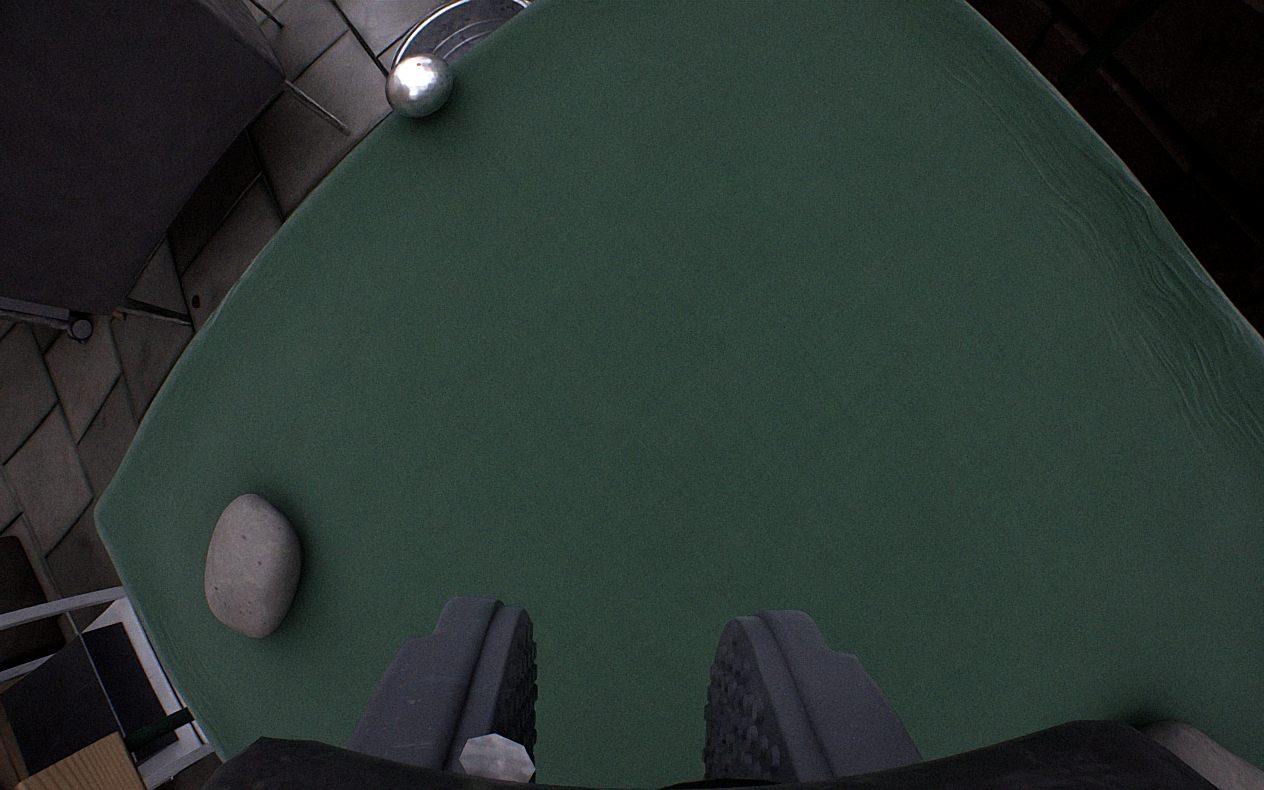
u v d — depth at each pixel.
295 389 0.358
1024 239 0.292
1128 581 0.270
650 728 0.313
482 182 0.342
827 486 0.305
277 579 0.314
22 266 0.757
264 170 1.254
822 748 0.052
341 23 1.248
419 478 0.340
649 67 0.330
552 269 0.333
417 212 0.348
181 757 0.922
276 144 1.251
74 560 1.358
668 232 0.323
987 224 0.296
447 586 0.335
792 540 0.307
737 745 0.069
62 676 0.942
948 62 0.299
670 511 0.317
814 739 0.053
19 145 0.645
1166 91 0.587
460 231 0.343
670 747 0.311
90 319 1.381
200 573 0.371
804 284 0.311
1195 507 0.260
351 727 0.344
